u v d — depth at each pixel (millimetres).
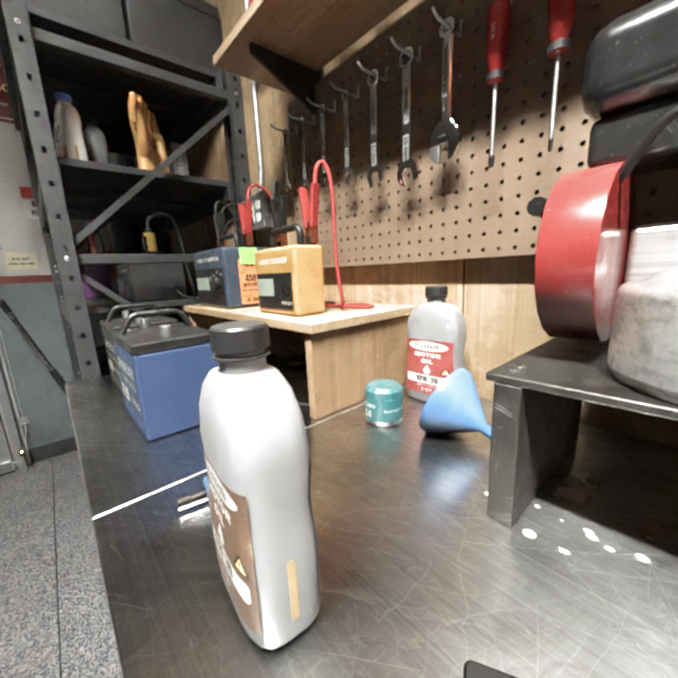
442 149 578
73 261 847
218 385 209
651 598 242
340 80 724
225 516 220
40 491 1833
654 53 269
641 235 331
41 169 787
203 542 313
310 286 610
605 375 281
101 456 478
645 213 401
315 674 206
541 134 491
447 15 534
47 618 1132
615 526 309
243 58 726
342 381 592
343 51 742
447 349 560
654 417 450
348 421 551
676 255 315
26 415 2081
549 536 301
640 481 369
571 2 385
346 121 676
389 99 640
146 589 269
